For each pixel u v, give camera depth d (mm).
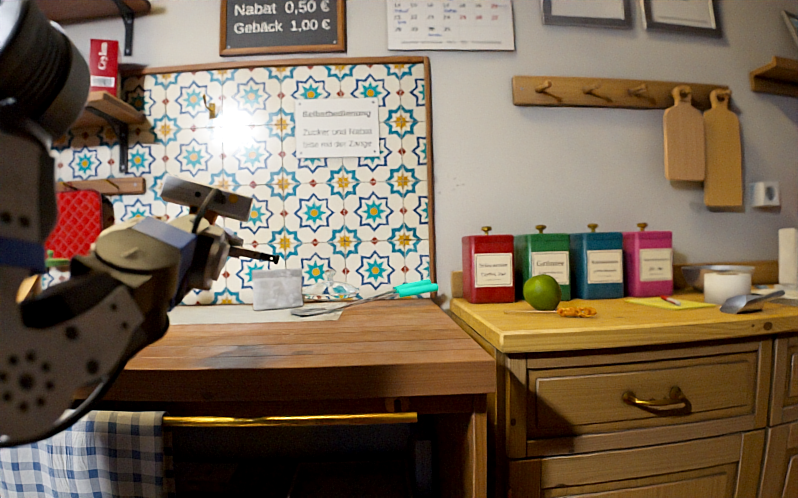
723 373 693
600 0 1099
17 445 256
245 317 857
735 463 703
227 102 1070
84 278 268
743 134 1120
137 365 498
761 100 1120
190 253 365
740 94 1118
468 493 573
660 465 689
